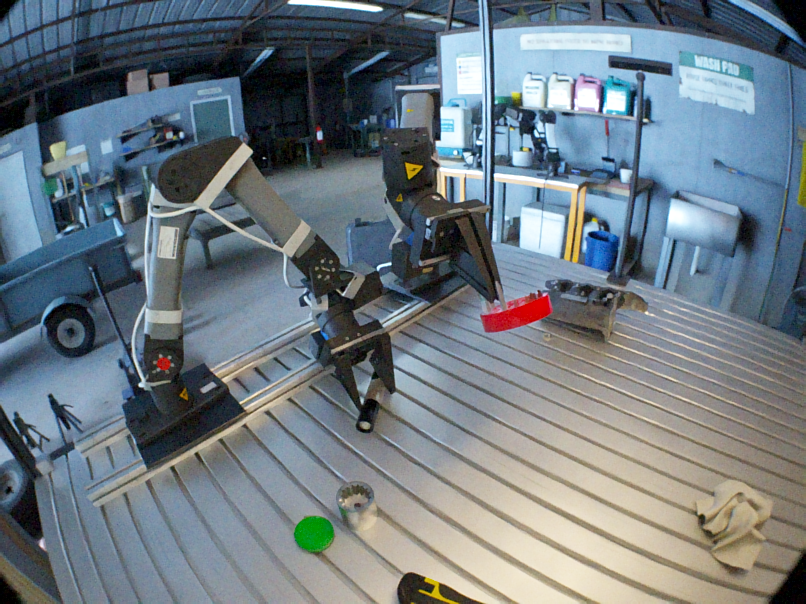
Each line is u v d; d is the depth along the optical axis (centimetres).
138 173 644.1
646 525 37.0
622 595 29.6
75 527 36.5
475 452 52.5
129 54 507.1
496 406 60.5
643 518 38.3
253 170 48.0
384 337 61.2
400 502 45.8
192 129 694.2
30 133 423.0
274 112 1228.0
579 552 36.2
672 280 252.9
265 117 1213.2
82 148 538.9
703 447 45.4
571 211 202.4
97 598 27.6
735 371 58.9
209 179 43.8
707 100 181.8
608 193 214.8
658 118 216.0
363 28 856.4
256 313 276.1
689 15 364.2
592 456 48.9
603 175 230.8
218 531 41.1
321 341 66.6
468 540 40.1
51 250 262.2
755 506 30.5
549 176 212.4
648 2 319.8
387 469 50.8
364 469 51.0
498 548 38.7
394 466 51.2
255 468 51.0
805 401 45.3
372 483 48.7
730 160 186.6
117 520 39.7
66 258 211.6
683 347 69.2
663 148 222.6
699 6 329.0
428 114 62.3
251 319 268.6
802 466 33.9
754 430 45.4
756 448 42.0
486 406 60.7
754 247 192.6
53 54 389.1
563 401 59.9
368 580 36.1
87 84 585.5
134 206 619.3
